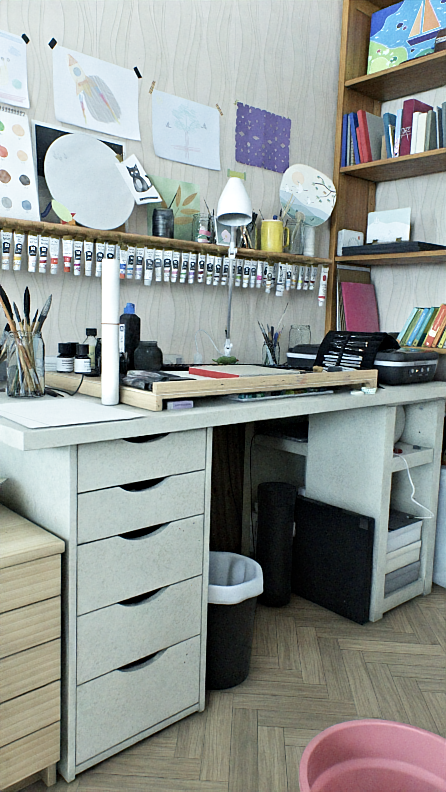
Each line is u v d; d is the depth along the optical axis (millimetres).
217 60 2234
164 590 1390
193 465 1400
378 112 2808
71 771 1276
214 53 2222
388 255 2527
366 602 1956
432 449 2107
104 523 1259
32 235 1727
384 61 2638
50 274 1906
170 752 1373
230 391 1478
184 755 1365
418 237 2738
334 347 2149
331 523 2018
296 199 2523
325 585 2055
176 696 1448
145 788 1270
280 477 2451
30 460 1312
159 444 1328
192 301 2286
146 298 2150
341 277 2727
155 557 1358
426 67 2417
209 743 1405
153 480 1534
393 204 2818
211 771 1321
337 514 1995
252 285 2315
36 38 1798
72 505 1203
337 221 2709
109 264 1372
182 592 1423
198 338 2326
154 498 1337
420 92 2691
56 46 1839
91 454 1220
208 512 1445
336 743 1066
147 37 2036
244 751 1383
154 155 2104
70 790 1261
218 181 2301
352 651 1804
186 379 1443
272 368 1778
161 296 2191
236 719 1489
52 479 1244
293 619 1979
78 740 1280
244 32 2301
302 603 2091
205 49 2194
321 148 2654
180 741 1408
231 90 2292
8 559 1124
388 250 2516
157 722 1419
